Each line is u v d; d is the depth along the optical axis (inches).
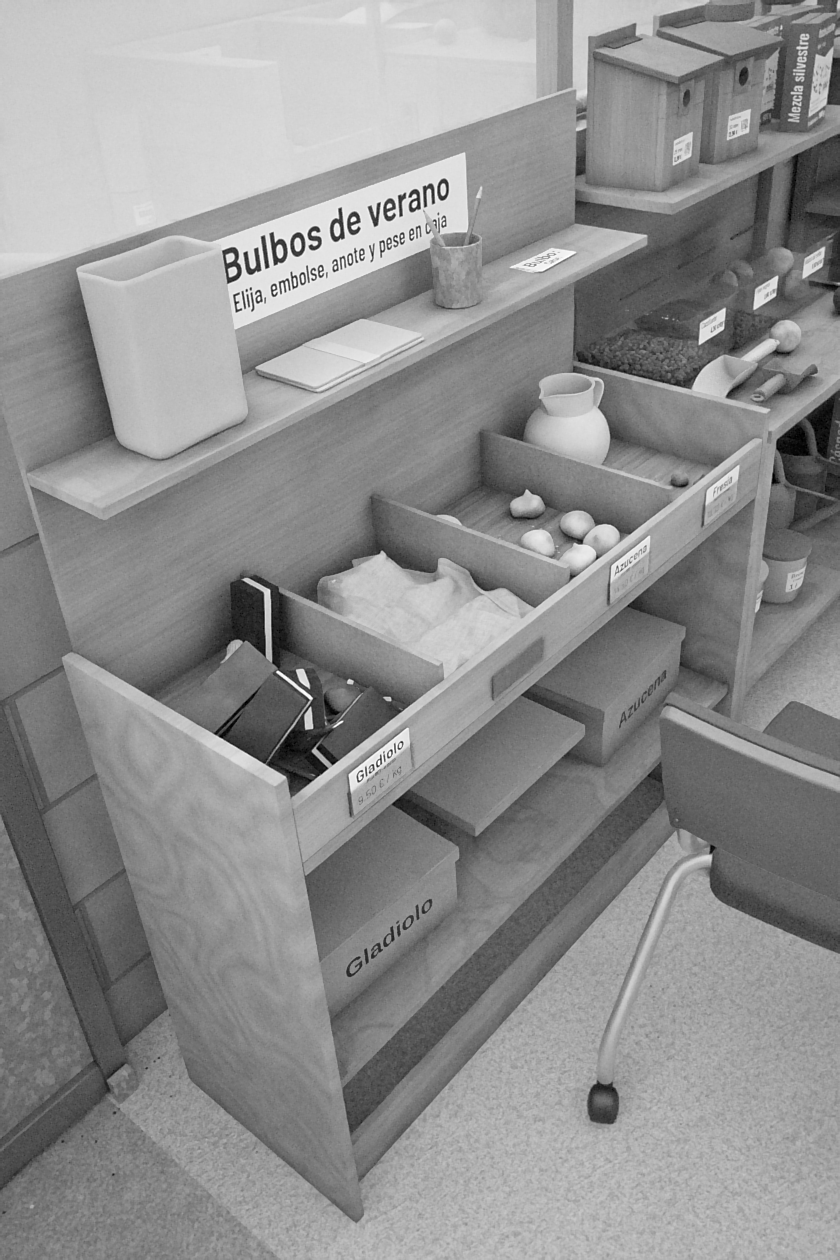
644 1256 63.63
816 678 104.12
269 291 56.41
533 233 71.17
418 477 70.63
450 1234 65.29
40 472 49.36
